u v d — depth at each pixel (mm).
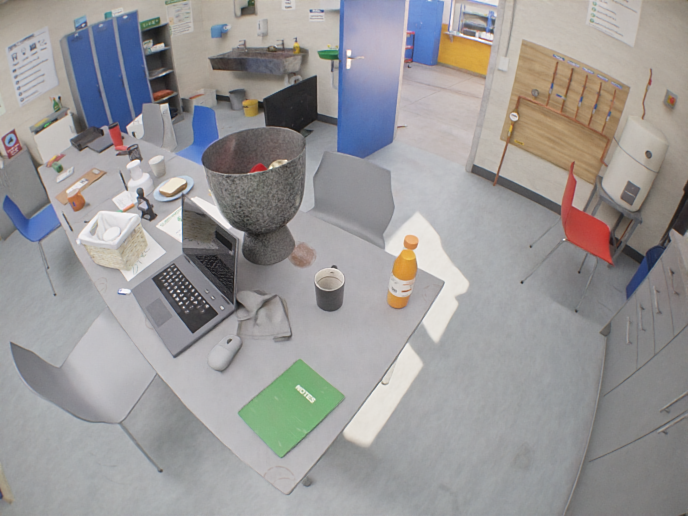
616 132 1712
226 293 874
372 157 2972
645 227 1920
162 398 1370
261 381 747
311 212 1585
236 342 787
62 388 817
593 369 1471
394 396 1450
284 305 900
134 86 2906
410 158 2994
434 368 1548
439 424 1344
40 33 1628
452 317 1761
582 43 1468
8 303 1642
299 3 2619
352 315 888
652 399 763
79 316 1651
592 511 703
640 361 993
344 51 1979
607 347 1525
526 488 1073
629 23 1066
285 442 635
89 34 1999
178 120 3805
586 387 1398
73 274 1898
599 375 1438
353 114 2471
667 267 1017
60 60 2095
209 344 808
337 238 1096
